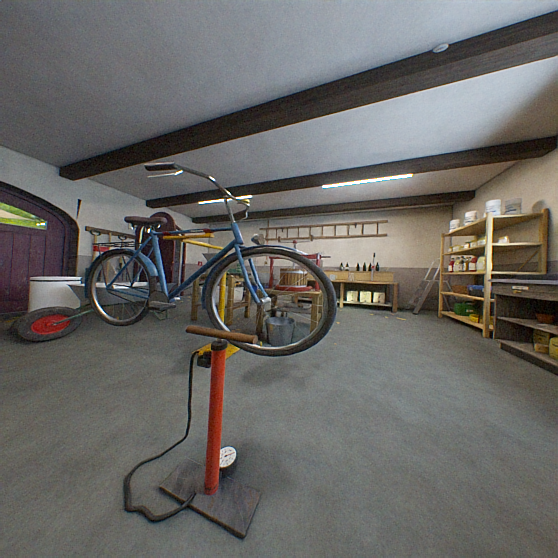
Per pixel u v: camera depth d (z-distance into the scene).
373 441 0.668
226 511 0.455
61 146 2.068
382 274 3.469
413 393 0.952
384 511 0.470
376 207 3.320
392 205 3.207
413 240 3.583
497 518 0.462
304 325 2.166
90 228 2.815
